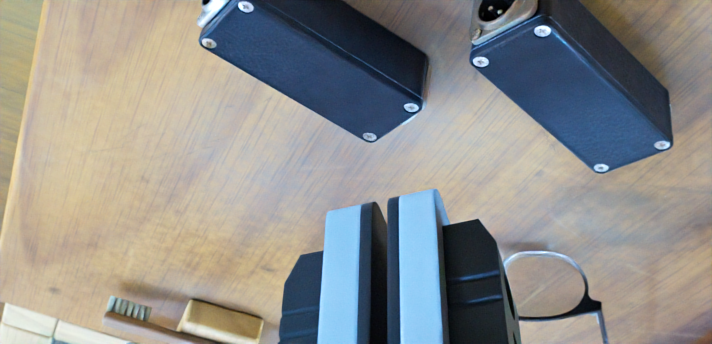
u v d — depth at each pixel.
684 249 0.530
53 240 0.632
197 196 0.563
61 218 0.608
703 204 0.495
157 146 0.529
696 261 0.538
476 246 0.131
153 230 0.602
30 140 0.543
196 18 0.442
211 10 0.399
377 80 0.410
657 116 0.412
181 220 0.587
